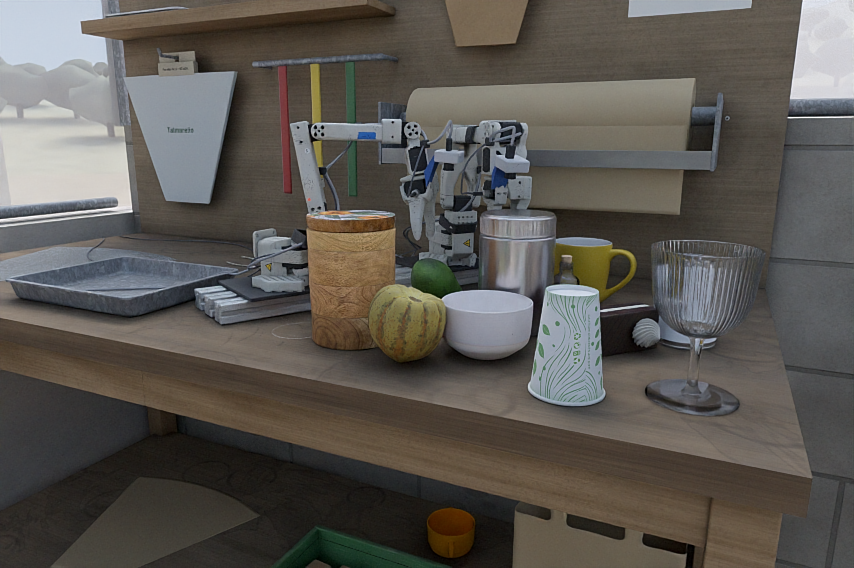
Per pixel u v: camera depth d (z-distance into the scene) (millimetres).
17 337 911
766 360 753
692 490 530
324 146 1466
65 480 1606
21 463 1591
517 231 801
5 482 1559
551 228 818
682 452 528
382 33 1346
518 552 1043
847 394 1121
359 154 1430
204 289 975
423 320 691
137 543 1355
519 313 719
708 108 1002
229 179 1610
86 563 1290
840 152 1054
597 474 607
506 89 1111
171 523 1426
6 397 1540
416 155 911
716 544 562
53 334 872
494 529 1410
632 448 545
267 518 1448
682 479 531
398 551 1177
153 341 814
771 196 1091
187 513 1465
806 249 1104
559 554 1010
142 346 796
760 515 541
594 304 614
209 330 863
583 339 612
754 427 575
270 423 781
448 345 803
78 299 955
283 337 833
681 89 981
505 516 1481
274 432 782
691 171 1138
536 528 1021
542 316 635
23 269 1267
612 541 964
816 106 1096
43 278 1077
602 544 971
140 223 1815
